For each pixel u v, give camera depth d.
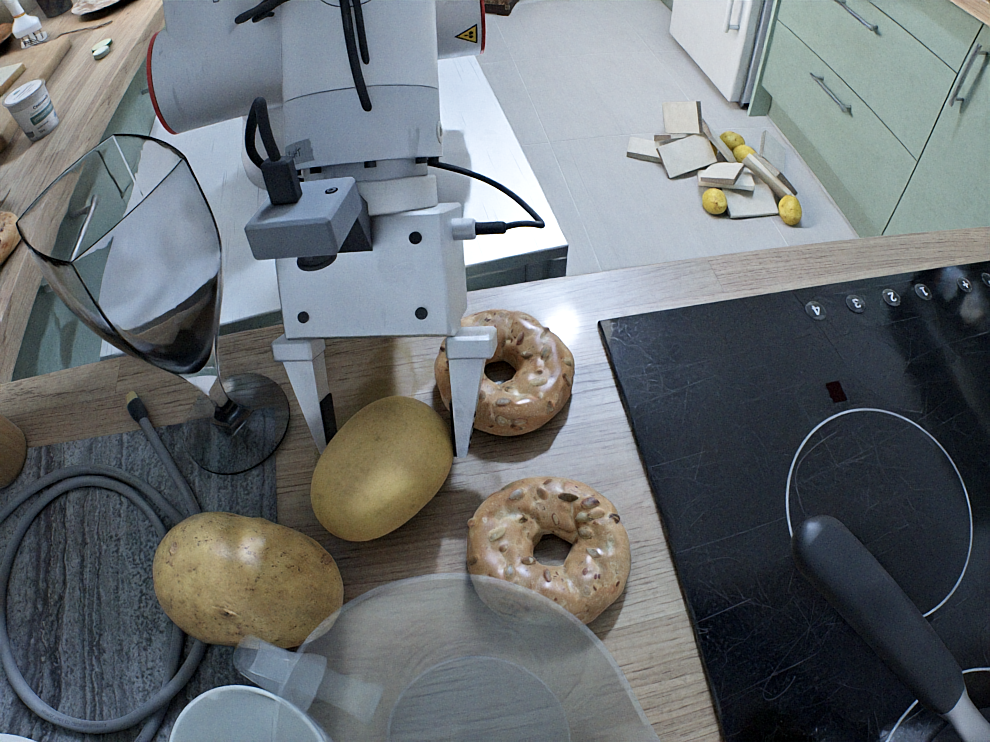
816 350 0.401
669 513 0.340
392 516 0.312
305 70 0.251
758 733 0.265
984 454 0.347
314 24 0.242
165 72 0.318
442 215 0.278
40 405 0.392
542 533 0.332
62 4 0.981
